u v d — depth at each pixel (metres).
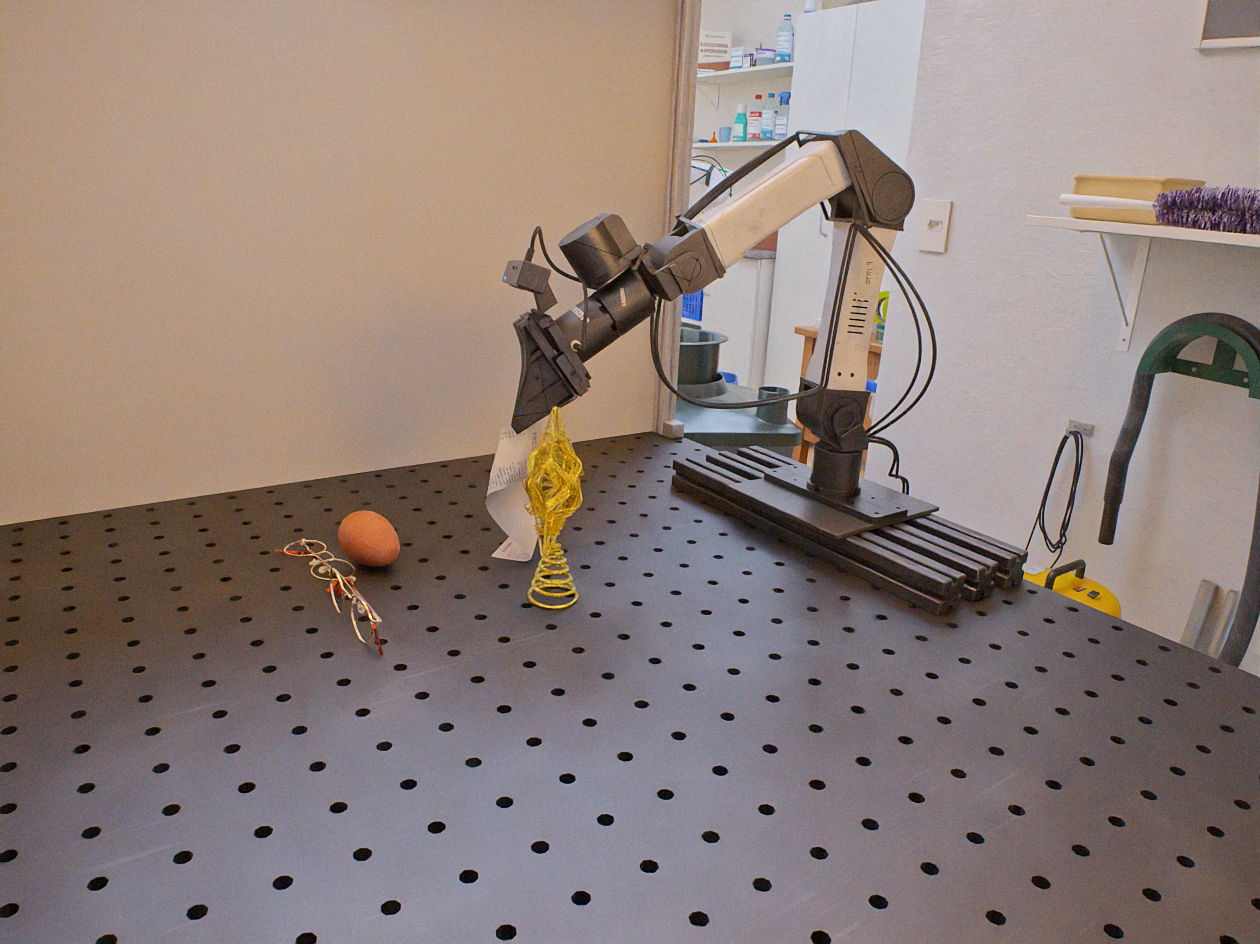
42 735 0.613
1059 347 1.850
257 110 1.015
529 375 0.920
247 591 0.864
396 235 1.165
